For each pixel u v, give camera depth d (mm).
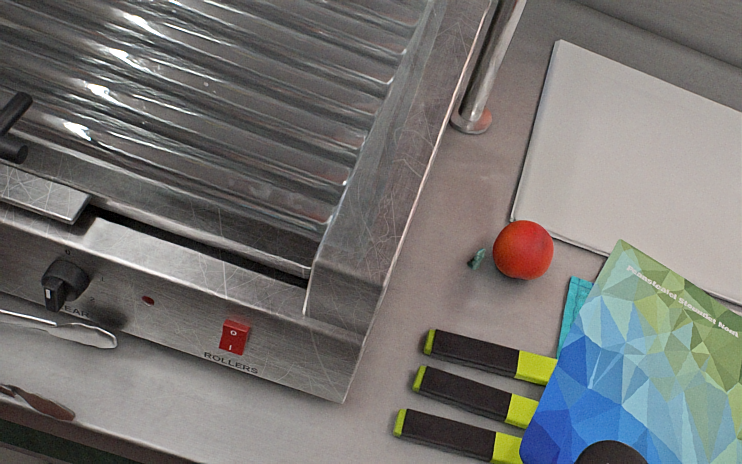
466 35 655
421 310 701
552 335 727
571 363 707
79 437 581
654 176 880
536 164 836
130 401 583
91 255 539
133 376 594
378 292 516
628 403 703
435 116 598
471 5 676
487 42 764
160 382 597
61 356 586
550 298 751
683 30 1033
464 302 719
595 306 754
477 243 762
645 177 875
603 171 861
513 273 726
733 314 805
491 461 635
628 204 844
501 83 902
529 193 810
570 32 994
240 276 560
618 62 989
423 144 580
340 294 527
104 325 609
